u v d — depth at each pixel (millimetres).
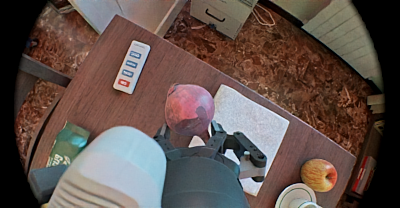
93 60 365
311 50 1257
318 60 1255
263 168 139
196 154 152
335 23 917
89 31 1108
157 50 381
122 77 354
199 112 192
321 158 397
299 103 1206
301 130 397
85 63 363
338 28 934
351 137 1231
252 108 386
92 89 360
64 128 328
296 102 1204
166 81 377
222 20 963
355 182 1117
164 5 915
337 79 1260
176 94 201
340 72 1269
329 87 1245
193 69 385
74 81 357
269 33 1232
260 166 138
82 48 1094
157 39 383
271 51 1220
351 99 1260
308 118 1204
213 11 959
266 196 376
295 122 397
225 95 367
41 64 323
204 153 138
